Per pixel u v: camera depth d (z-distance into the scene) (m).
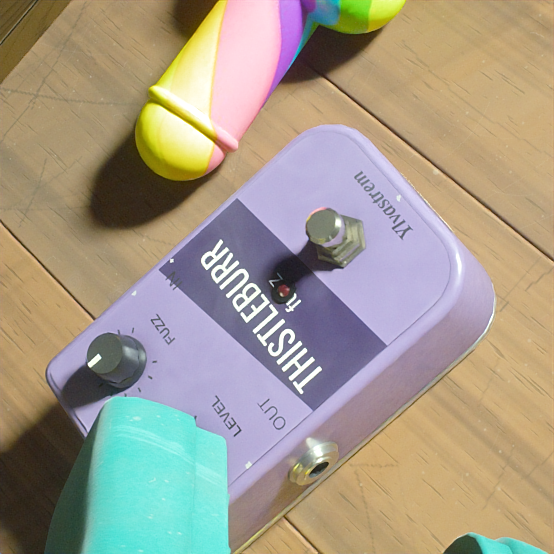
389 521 0.413
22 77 0.509
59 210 0.487
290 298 0.398
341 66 0.460
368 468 0.420
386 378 0.391
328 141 0.408
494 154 0.431
